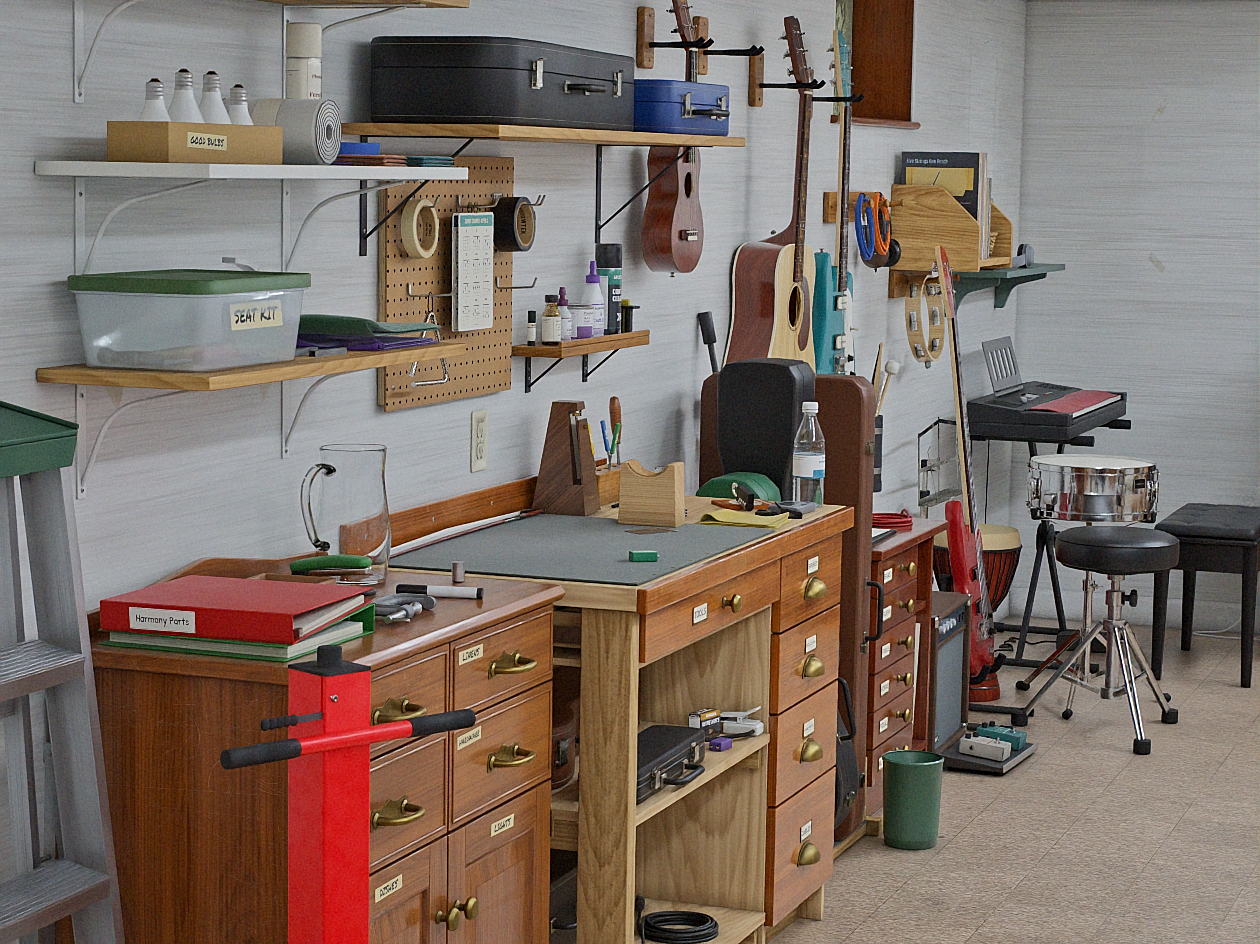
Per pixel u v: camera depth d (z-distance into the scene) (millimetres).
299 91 4074
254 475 4214
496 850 4124
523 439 5222
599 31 5472
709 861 5155
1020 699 7859
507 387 5075
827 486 5923
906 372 7910
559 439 5176
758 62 6387
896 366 7357
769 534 4977
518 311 5162
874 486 7323
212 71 3755
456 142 4851
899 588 6413
